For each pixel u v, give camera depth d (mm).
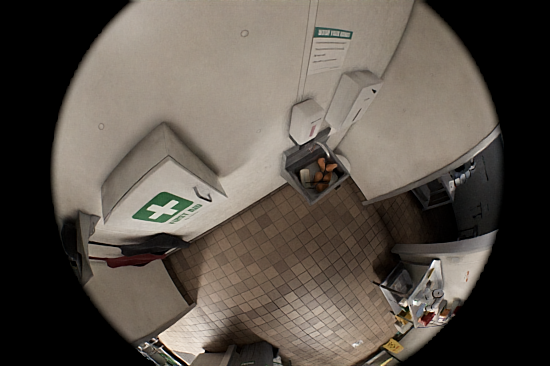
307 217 1792
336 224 1757
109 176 219
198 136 410
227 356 621
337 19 233
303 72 420
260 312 1293
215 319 1176
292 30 247
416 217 1731
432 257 748
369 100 651
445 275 446
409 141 807
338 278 1481
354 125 1309
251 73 328
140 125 230
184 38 145
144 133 256
